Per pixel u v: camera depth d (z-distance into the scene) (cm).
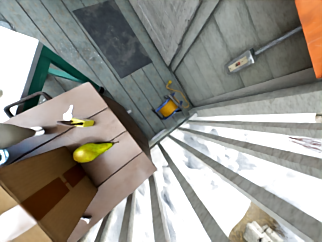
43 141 23.6
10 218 13.0
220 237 14.3
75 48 66.7
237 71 46.1
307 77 30.0
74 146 25.6
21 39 25.2
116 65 74.5
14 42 24.8
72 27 66.2
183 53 64.6
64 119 24.8
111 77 73.8
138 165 30.9
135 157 30.7
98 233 28.9
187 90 90.5
